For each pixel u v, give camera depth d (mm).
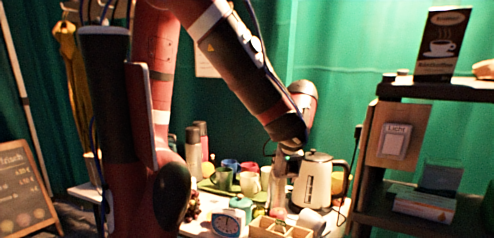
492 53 1095
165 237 625
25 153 2308
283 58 1371
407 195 981
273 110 649
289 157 895
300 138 701
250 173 1386
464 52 1121
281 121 662
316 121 1487
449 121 1224
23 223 2294
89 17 553
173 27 707
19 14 2354
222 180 1394
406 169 849
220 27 558
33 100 2684
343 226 1148
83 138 2049
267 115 659
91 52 488
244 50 584
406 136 791
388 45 1225
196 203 1158
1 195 2181
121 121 538
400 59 1224
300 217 1057
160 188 611
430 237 895
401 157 815
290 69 1410
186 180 640
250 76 604
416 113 790
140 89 460
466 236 855
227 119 1715
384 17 1196
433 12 781
